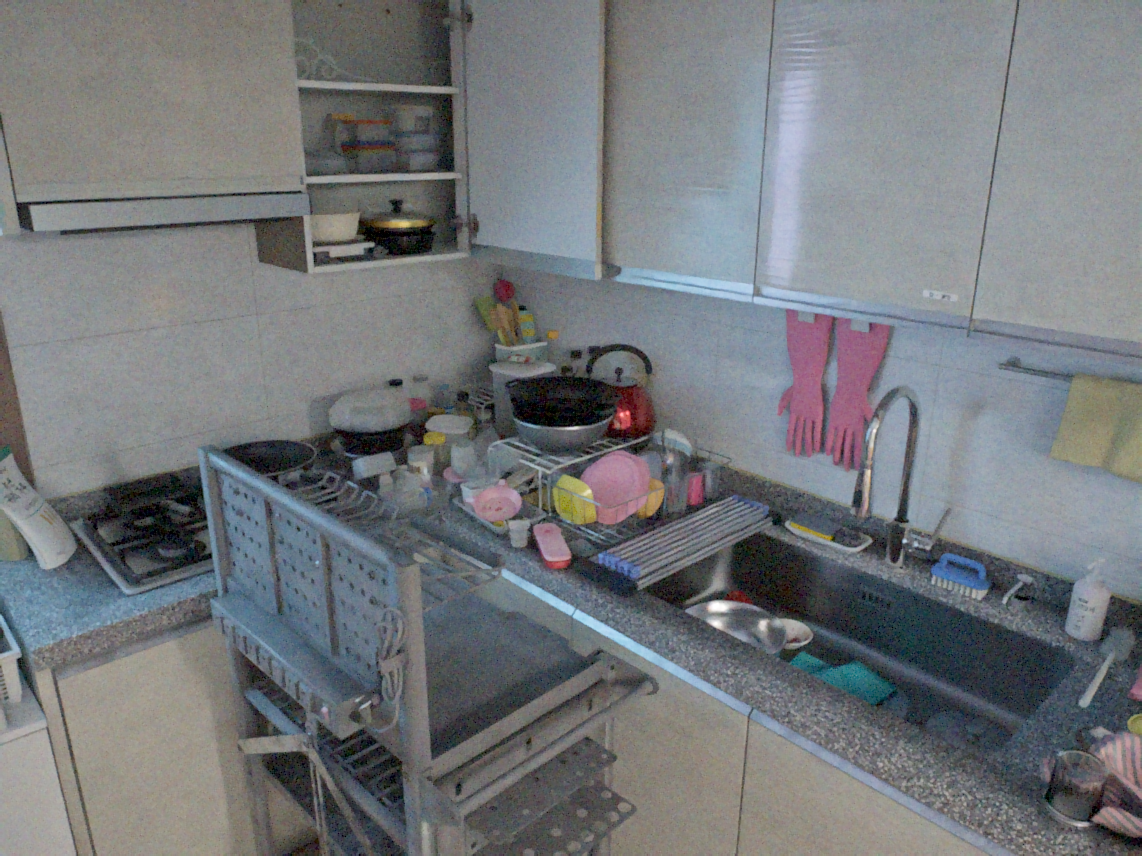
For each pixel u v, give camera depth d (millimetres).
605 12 1916
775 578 2108
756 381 2207
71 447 2102
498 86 2167
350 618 1306
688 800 1738
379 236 2329
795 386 2093
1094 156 1279
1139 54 1210
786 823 1552
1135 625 1655
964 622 1769
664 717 1738
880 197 1538
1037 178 1343
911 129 1471
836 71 1548
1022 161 1353
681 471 2109
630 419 2340
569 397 2354
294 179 2022
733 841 1666
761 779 1575
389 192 2504
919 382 1884
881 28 1471
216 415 2333
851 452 2029
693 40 1759
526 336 2775
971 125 1398
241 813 2015
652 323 2430
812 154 1618
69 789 1723
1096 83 1256
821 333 2016
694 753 1695
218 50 1826
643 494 2013
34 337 1991
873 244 1567
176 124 1805
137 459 2217
